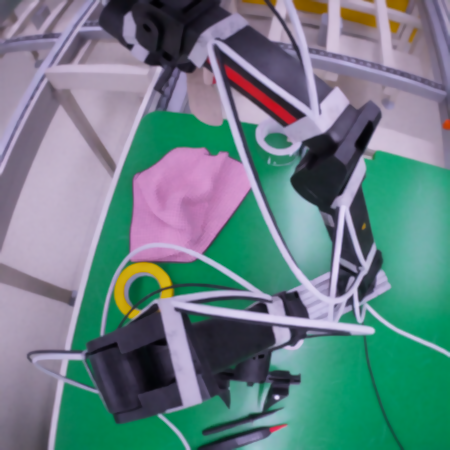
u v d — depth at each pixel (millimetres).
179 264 756
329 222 472
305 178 382
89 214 1661
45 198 1697
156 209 770
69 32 1061
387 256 746
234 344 342
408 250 748
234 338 347
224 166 802
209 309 289
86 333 713
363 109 329
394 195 790
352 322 706
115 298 712
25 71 2012
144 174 809
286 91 302
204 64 343
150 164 831
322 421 644
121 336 302
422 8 1148
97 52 2010
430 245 750
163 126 863
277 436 638
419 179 802
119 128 1807
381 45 1082
